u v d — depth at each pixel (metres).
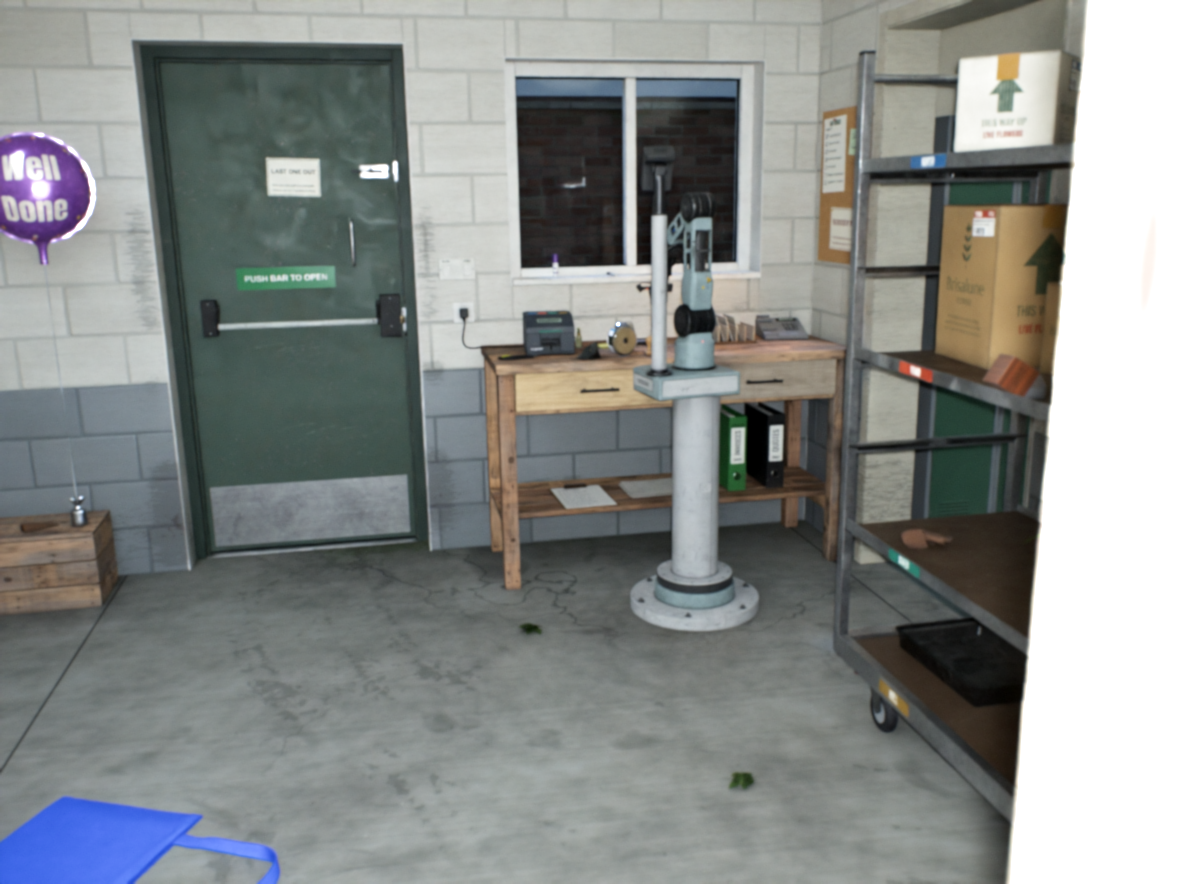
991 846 2.428
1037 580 2.527
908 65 3.834
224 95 4.118
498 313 4.340
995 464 4.482
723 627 3.654
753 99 4.480
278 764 2.825
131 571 4.271
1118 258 0.369
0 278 3.922
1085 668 0.401
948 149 4.109
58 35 3.778
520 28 4.102
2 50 3.752
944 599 3.895
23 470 4.094
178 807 2.632
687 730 2.972
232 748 2.911
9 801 2.669
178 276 4.207
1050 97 2.265
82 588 3.915
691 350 3.598
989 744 2.465
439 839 2.485
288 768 2.804
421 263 4.229
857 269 2.806
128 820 2.555
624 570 4.244
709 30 4.256
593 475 4.590
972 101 2.362
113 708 3.151
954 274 2.698
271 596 4.021
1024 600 2.406
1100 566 0.389
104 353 4.058
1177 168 0.340
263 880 2.308
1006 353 2.558
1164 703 0.360
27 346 3.994
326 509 4.578
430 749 2.890
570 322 4.048
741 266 4.641
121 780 2.758
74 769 2.815
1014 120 2.317
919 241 4.003
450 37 4.055
